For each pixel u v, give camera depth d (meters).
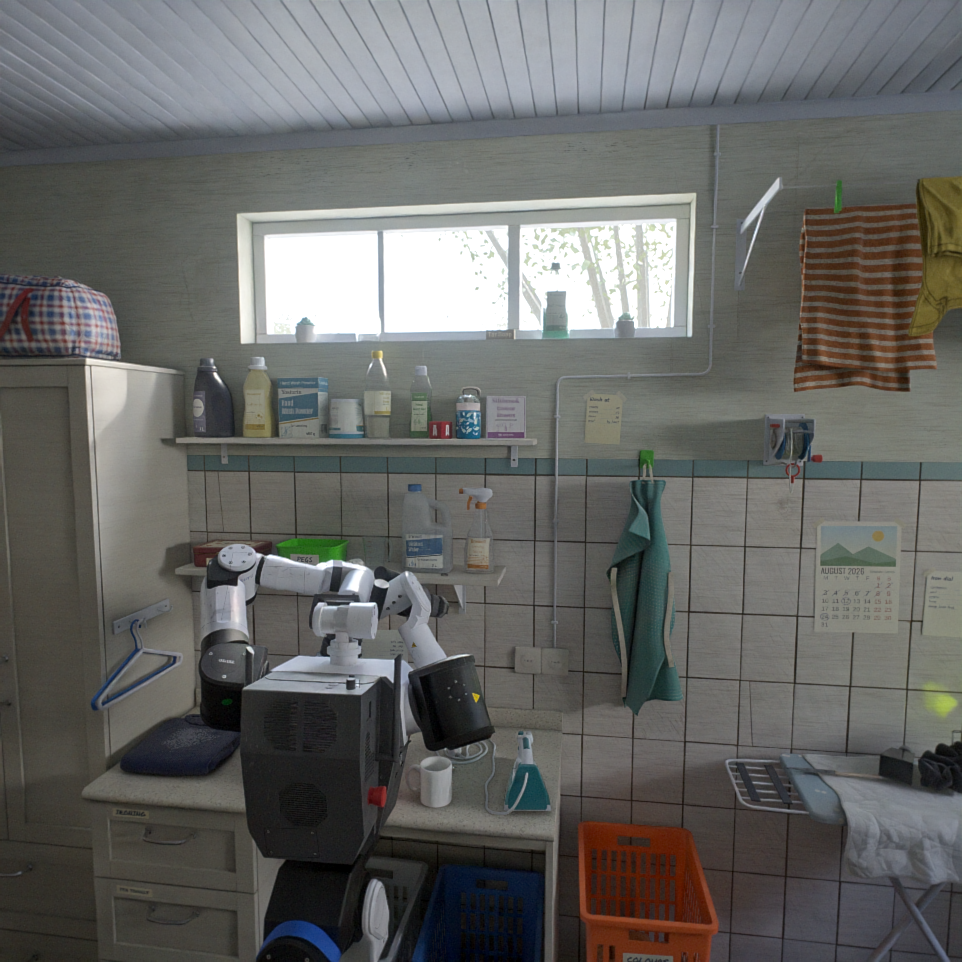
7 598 1.914
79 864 1.960
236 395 2.237
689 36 1.569
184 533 2.271
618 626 2.028
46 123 2.035
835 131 1.906
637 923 1.721
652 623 1.988
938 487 1.951
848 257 1.749
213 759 1.895
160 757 1.891
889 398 1.949
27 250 2.298
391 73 1.737
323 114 1.970
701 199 1.973
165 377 2.155
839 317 1.782
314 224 2.247
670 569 2.001
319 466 2.217
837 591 2.016
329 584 1.564
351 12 1.478
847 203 1.918
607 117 1.967
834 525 2.000
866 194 1.909
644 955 1.744
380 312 2.250
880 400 1.953
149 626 2.095
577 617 2.139
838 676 2.040
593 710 2.159
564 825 2.208
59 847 1.965
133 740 2.029
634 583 2.021
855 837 1.688
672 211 2.081
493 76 1.752
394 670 1.158
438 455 2.157
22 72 1.736
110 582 1.920
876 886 2.080
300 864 1.171
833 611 2.023
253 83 1.790
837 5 1.459
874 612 2.007
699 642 2.091
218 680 1.224
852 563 2.003
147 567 2.081
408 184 2.092
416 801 1.761
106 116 1.987
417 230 2.215
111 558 1.922
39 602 1.909
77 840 1.954
